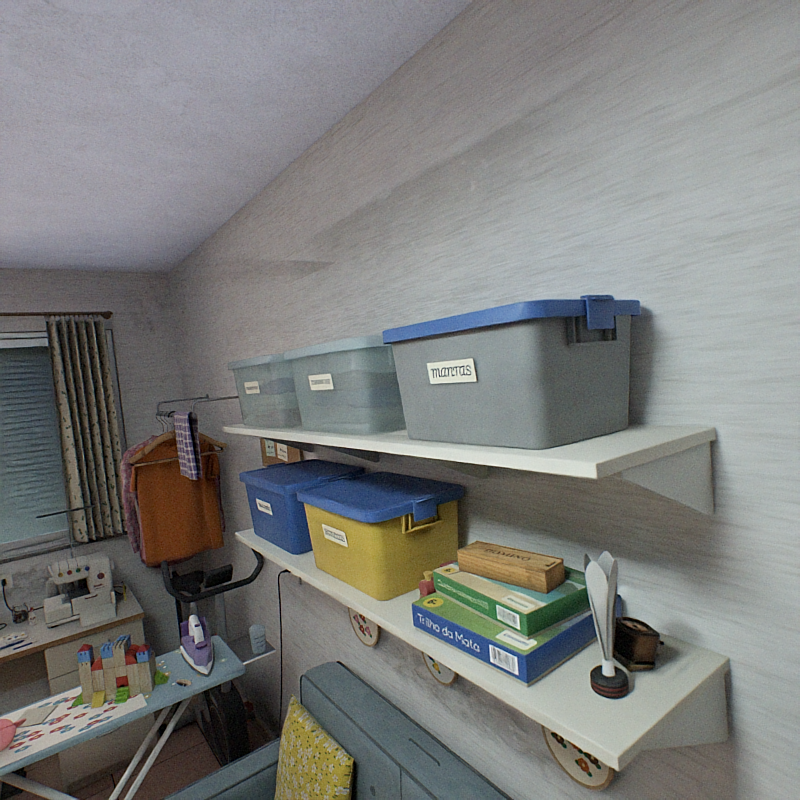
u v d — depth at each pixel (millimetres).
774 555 758
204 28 1096
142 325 3215
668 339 844
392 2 1071
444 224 1233
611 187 893
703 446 795
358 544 1160
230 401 2618
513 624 841
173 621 3309
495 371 772
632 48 840
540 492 1091
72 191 1882
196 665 1858
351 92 1396
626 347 838
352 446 1073
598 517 986
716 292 780
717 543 819
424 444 898
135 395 3190
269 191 1982
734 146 741
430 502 1160
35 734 1601
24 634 2526
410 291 1364
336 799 1433
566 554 1055
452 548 1234
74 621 2631
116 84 1264
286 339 2008
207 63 1214
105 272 3101
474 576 977
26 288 2879
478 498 1244
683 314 822
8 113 1347
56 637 2472
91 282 3059
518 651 795
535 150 1008
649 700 737
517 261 1072
